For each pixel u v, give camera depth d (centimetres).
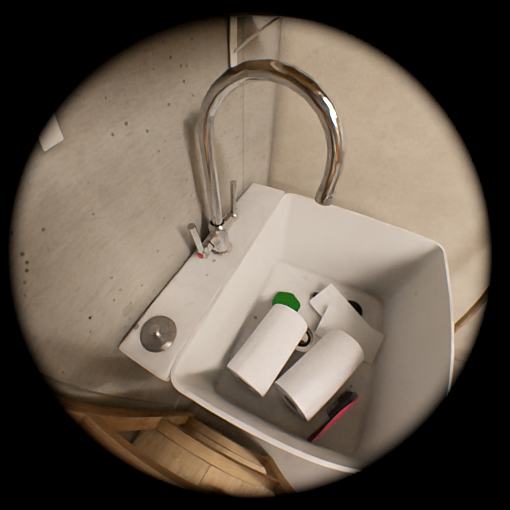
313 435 46.7
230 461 50.2
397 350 54.0
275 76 19.9
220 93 23.8
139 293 37.5
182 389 31.9
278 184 83.2
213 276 45.3
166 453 50.5
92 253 25.9
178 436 53.7
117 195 26.5
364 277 73.0
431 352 40.7
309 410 46.0
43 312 21.5
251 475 48.0
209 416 95.8
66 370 26.5
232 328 58.5
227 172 51.3
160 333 36.7
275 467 65.7
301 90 20.0
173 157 33.2
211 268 46.6
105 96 19.6
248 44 37.8
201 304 41.2
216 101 24.8
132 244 32.0
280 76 19.7
